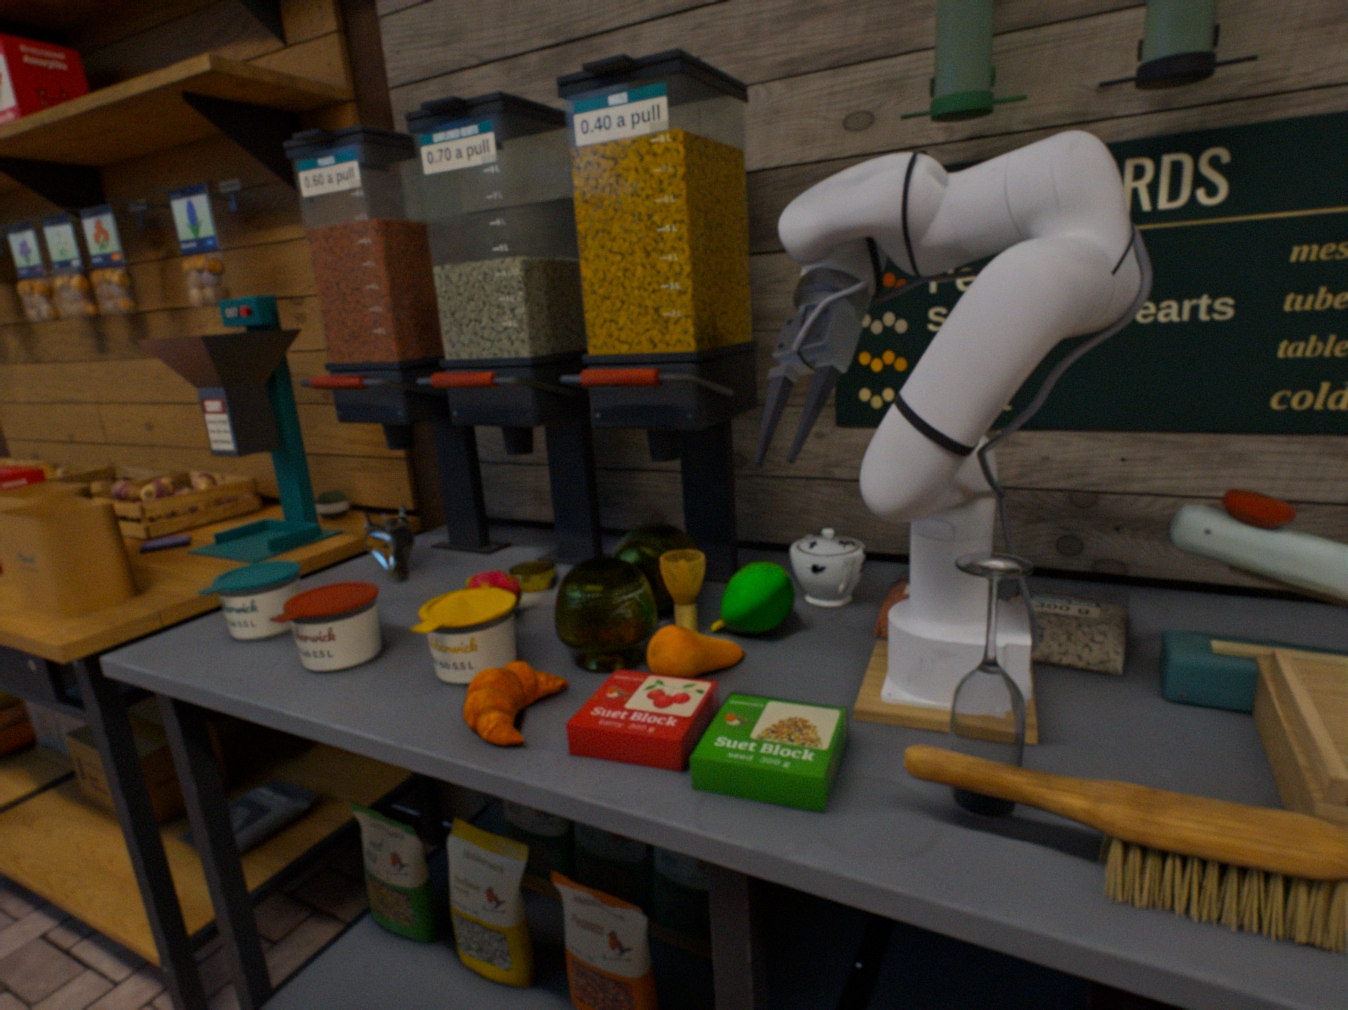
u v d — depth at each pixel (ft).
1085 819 1.821
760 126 3.822
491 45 4.396
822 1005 3.954
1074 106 3.209
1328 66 2.824
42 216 6.965
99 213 5.992
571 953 3.880
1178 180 3.087
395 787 6.054
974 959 4.163
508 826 4.913
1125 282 2.027
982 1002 3.911
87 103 4.785
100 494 6.177
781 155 3.811
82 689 4.070
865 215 2.323
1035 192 2.081
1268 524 2.400
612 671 3.100
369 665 3.318
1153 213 3.152
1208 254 3.103
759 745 2.327
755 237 3.973
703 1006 3.992
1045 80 3.232
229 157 5.638
